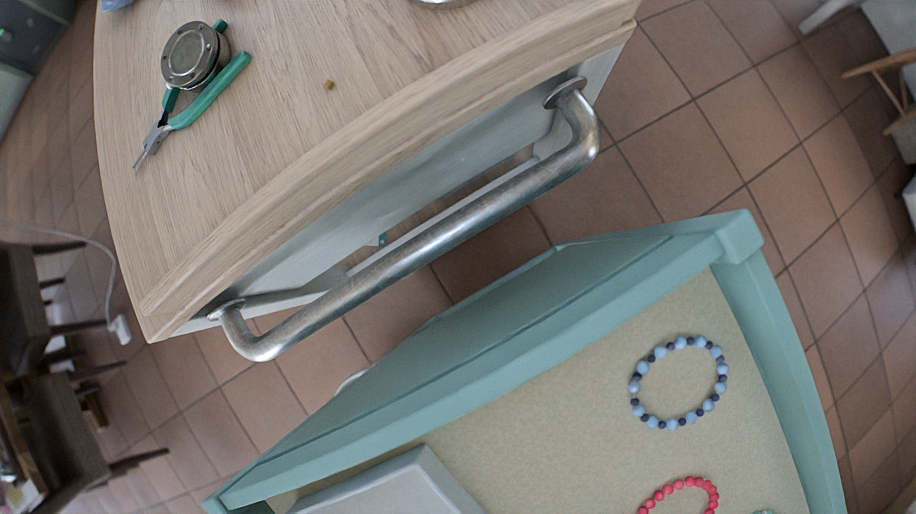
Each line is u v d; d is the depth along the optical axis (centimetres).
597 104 108.4
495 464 19.8
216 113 20.4
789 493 19.6
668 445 19.9
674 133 108.1
